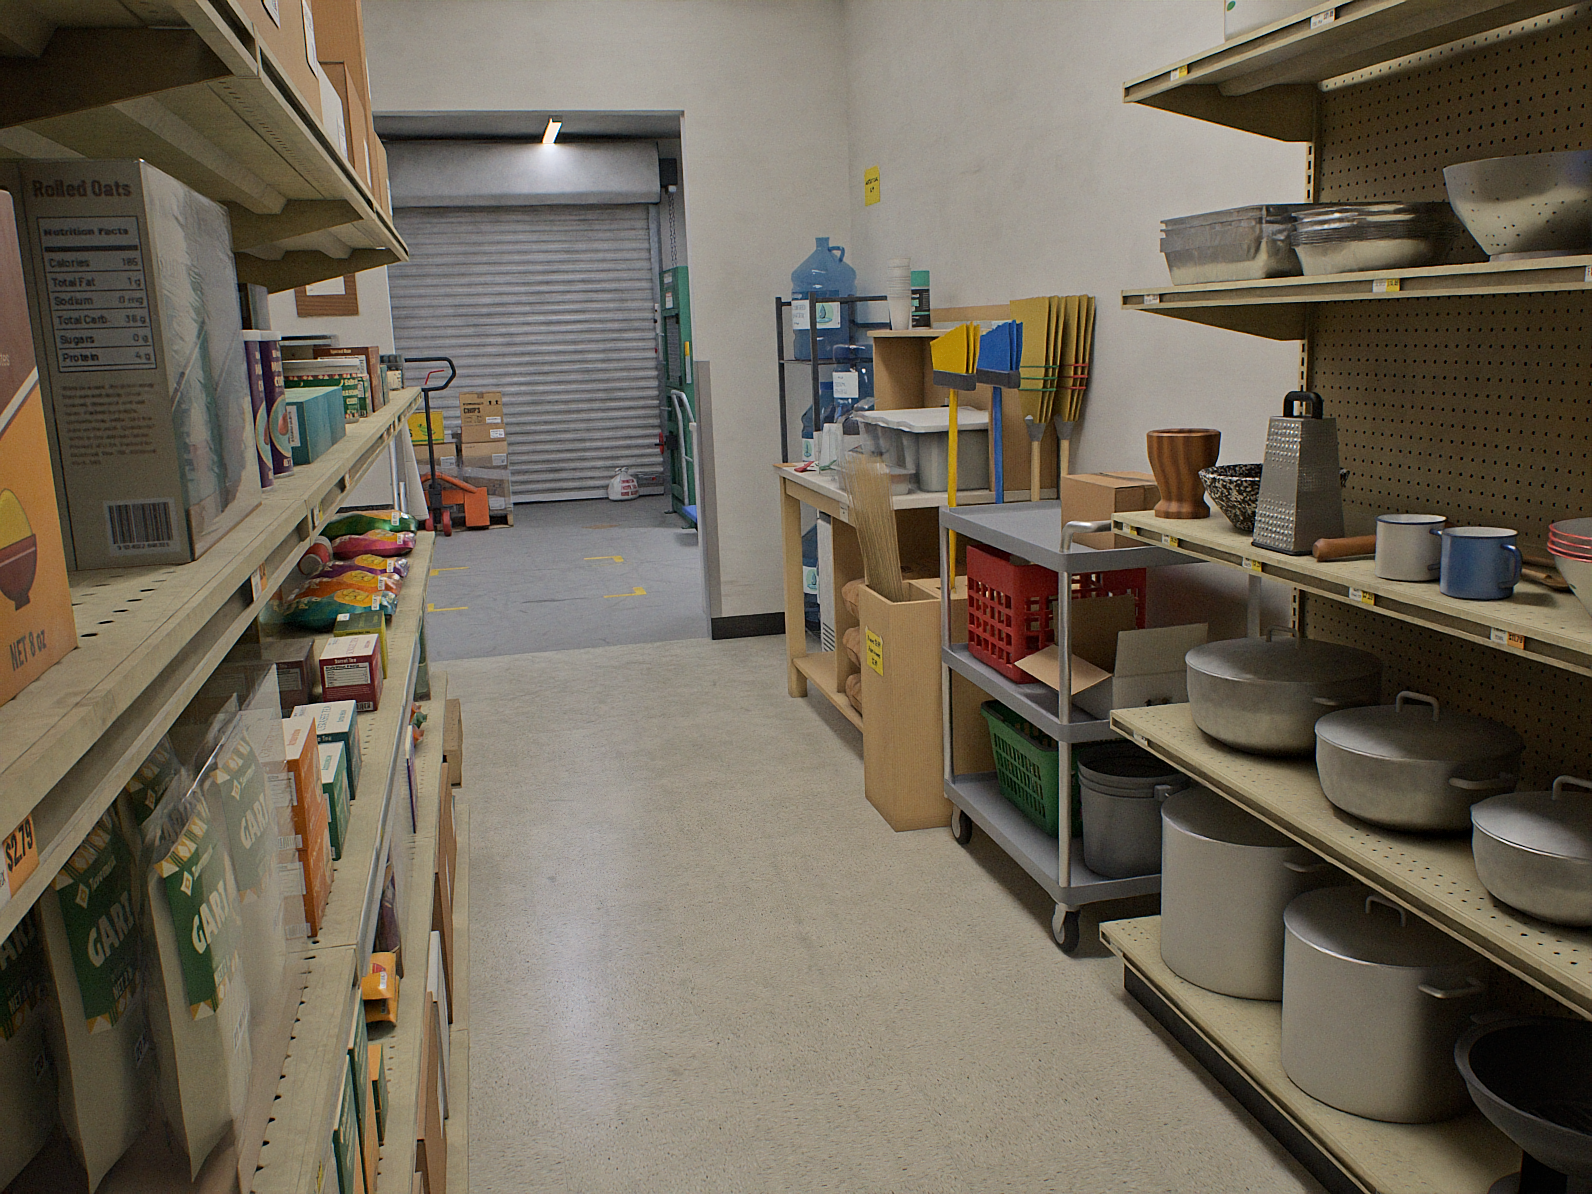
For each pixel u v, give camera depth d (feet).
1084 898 9.392
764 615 19.828
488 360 35.731
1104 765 10.117
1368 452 8.062
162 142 4.350
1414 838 6.432
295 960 3.259
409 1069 5.220
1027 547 9.438
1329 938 6.781
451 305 35.275
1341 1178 6.804
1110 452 11.792
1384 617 8.042
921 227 16.152
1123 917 10.173
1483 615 5.350
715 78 18.319
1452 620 5.560
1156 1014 8.649
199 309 2.659
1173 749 7.913
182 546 2.412
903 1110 7.797
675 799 13.099
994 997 9.050
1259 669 7.546
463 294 35.287
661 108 18.232
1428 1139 6.519
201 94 3.916
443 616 22.154
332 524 10.387
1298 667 7.511
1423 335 7.516
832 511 13.946
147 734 1.680
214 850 2.486
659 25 18.035
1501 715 7.170
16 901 1.190
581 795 13.316
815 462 16.118
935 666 11.822
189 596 2.090
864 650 12.541
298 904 3.369
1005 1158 7.317
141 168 2.297
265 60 3.481
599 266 35.926
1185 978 8.135
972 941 9.875
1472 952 6.593
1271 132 8.214
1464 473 7.291
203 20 2.593
